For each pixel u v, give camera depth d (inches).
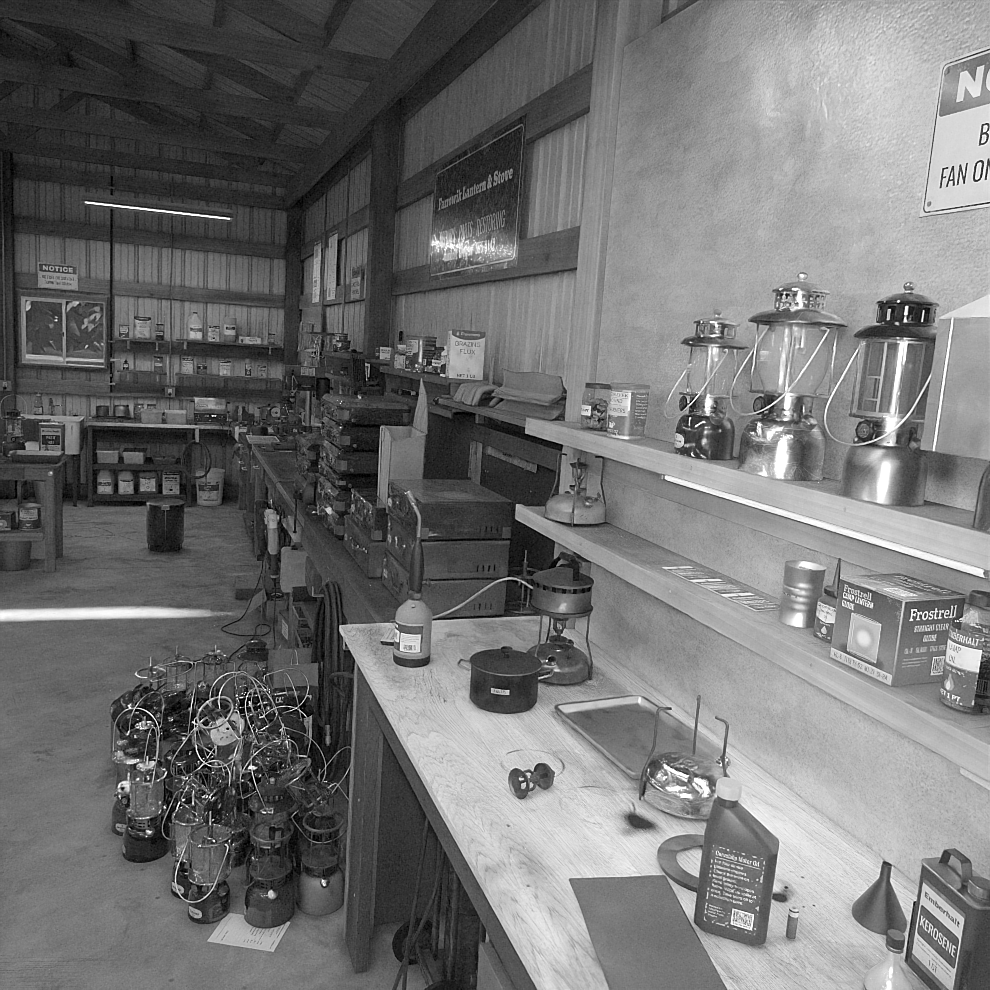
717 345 71.04
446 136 179.80
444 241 174.83
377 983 98.88
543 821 62.14
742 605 68.27
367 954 100.25
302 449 190.19
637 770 70.53
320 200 333.29
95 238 348.51
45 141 338.47
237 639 206.66
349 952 103.05
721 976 47.61
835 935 51.77
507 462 138.60
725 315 78.46
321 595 141.45
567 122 123.72
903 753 58.93
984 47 53.55
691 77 84.07
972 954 45.07
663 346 88.30
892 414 53.54
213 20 230.84
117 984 96.01
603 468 98.42
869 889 53.51
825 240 66.54
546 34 131.89
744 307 75.87
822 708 66.26
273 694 140.66
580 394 103.58
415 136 202.93
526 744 74.17
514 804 64.20
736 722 76.26
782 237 71.24
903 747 58.93
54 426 259.98
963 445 22.37
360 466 153.51
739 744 75.82
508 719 78.96
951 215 55.79
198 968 99.27
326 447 163.73
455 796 64.75
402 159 214.68
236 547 295.15
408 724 76.47
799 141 69.44
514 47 144.29
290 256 370.43
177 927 105.82
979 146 53.80
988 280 53.20
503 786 66.74
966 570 47.69
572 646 91.62
